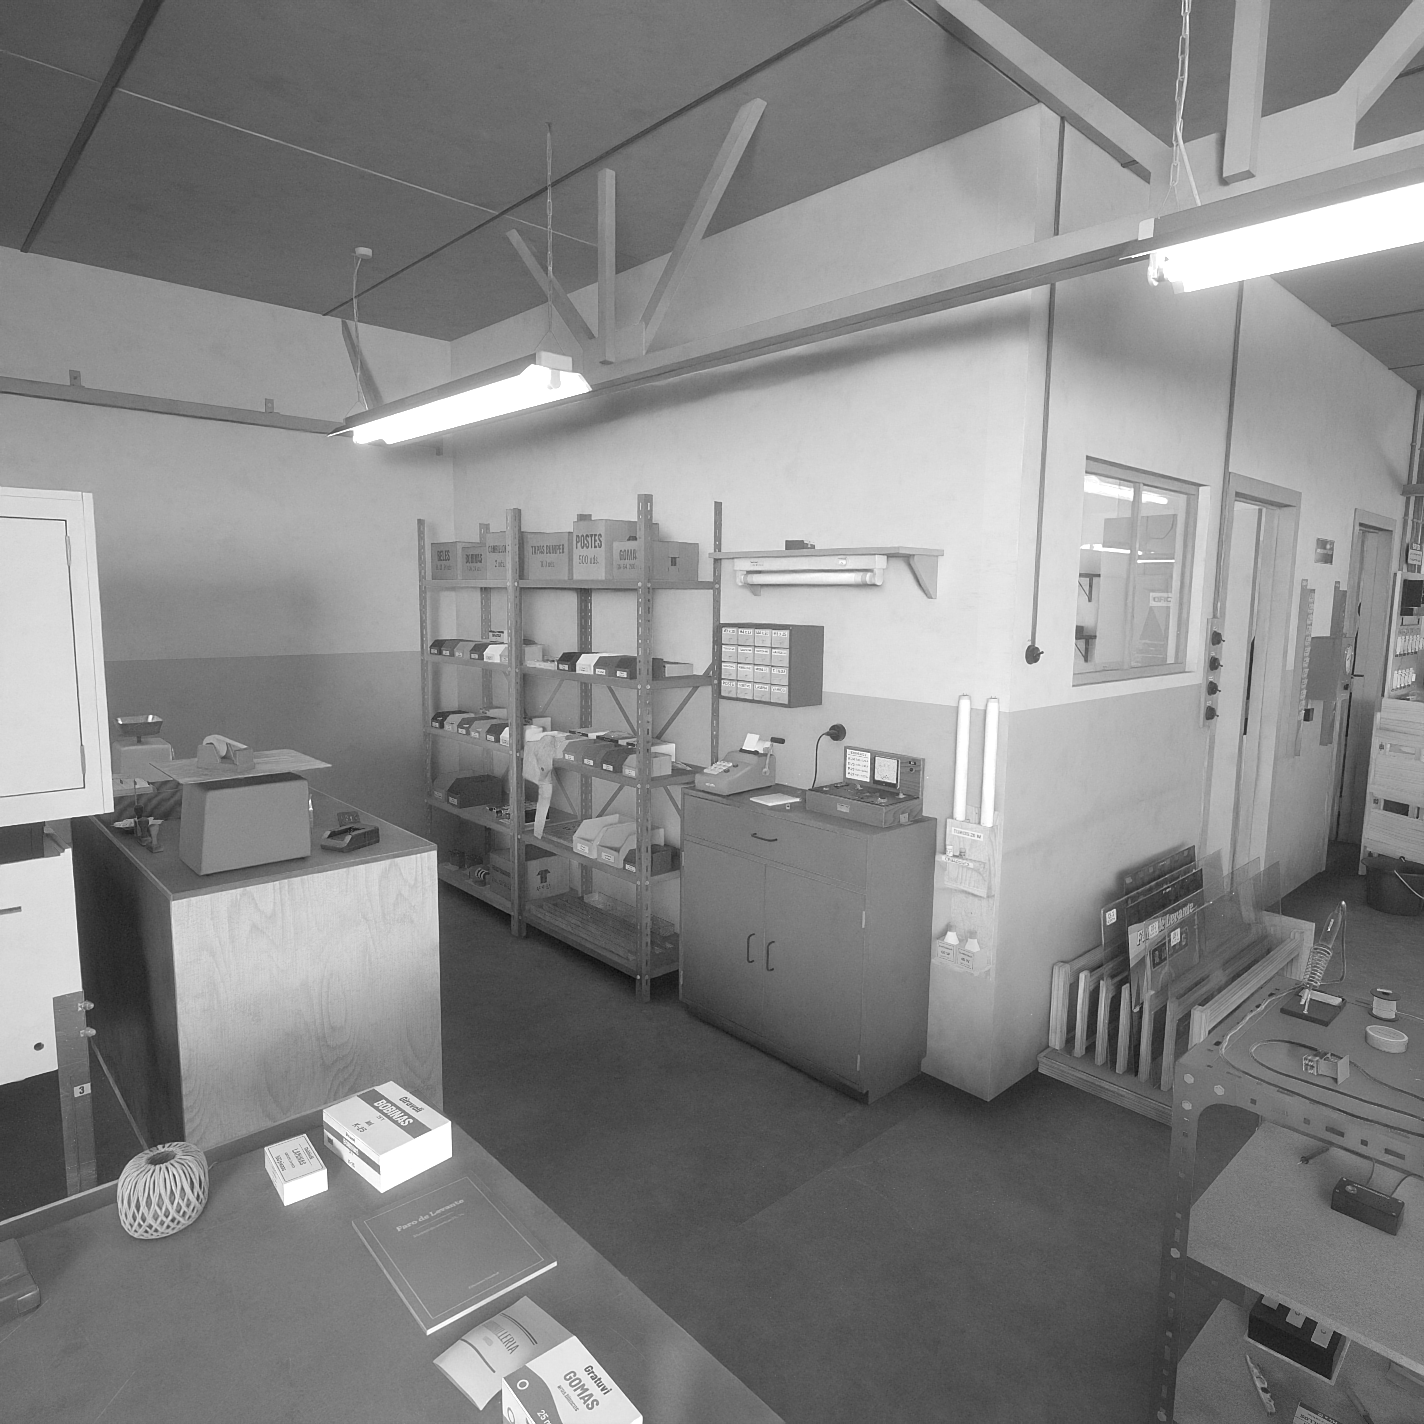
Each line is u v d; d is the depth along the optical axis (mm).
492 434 4824
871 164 2919
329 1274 994
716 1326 1997
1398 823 5165
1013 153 2614
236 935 2164
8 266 3760
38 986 1891
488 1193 1122
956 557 2845
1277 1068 1564
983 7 2031
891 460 2995
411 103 2594
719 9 2157
